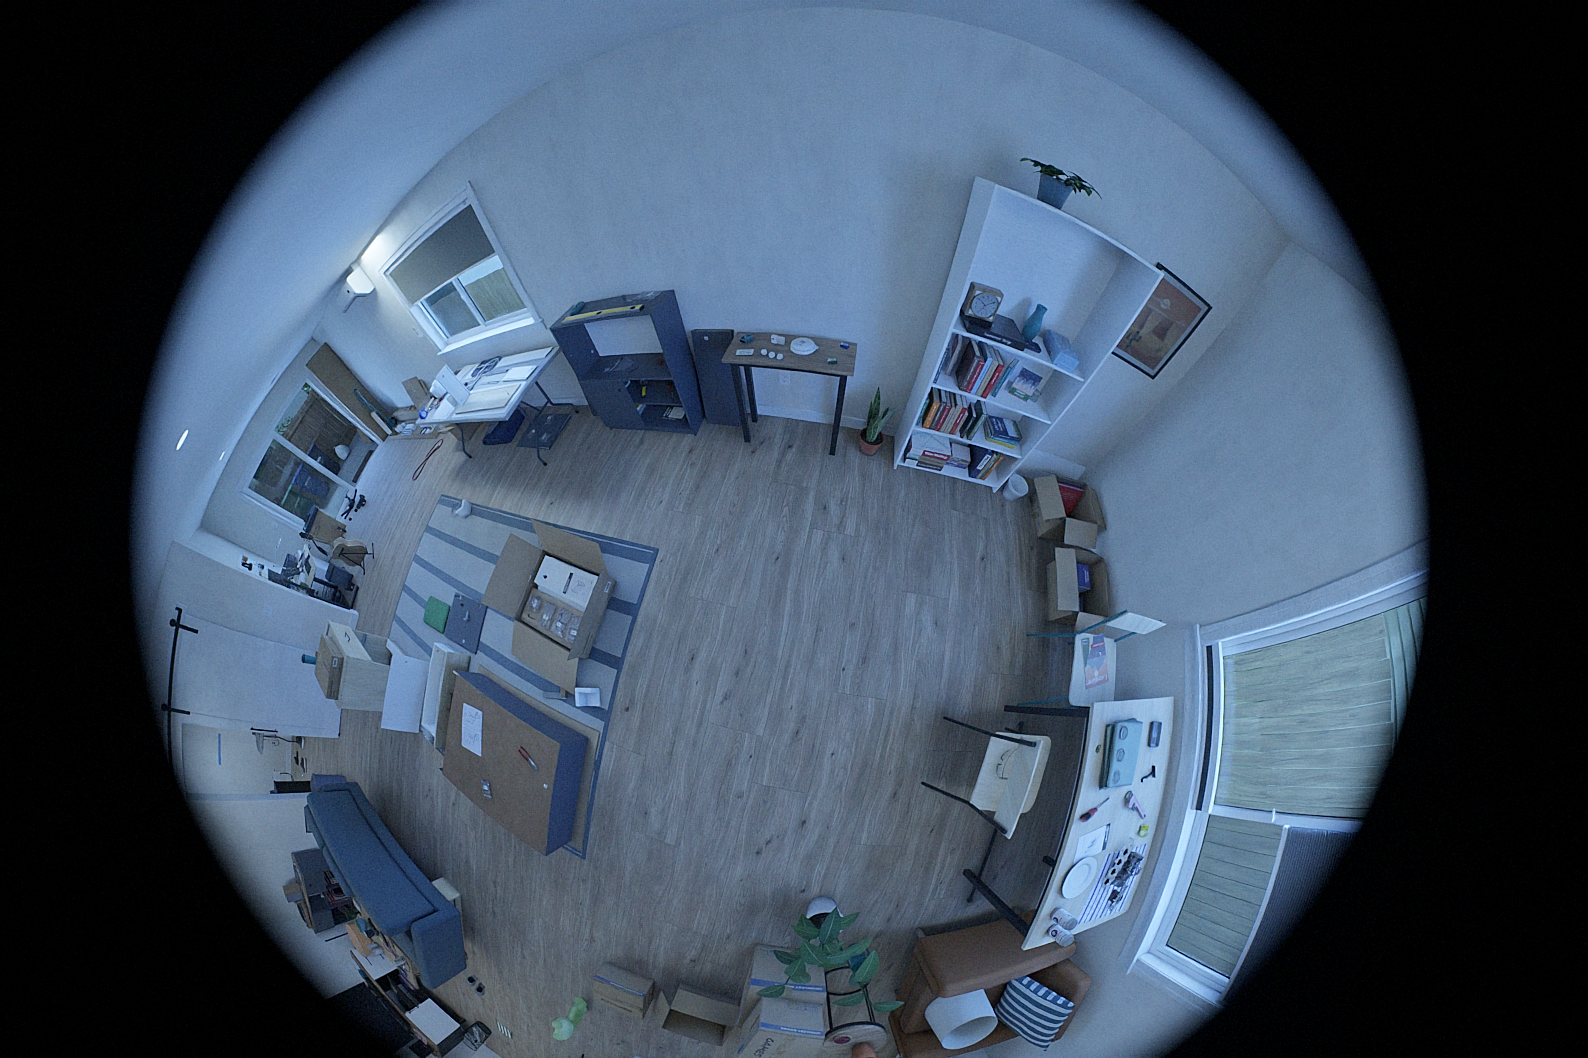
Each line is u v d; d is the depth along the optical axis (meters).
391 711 1.205
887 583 1.853
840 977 0.793
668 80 0.398
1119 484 1.502
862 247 1.109
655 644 1.760
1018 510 2.006
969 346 1.292
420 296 1.254
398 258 0.835
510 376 1.785
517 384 1.714
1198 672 0.653
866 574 1.881
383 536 2.208
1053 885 0.524
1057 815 1.138
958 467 2.064
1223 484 0.650
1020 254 0.846
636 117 0.543
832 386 2.007
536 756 1.215
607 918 0.981
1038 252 0.795
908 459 2.031
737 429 2.344
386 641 1.609
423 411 1.771
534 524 1.762
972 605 1.769
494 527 2.122
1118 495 1.511
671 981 0.759
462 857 0.990
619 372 1.887
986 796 0.975
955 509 2.025
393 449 2.893
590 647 1.732
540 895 0.986
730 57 0.324
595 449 2.359
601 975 0.650
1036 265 0.854
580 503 2.161
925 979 0.547
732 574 1.912
